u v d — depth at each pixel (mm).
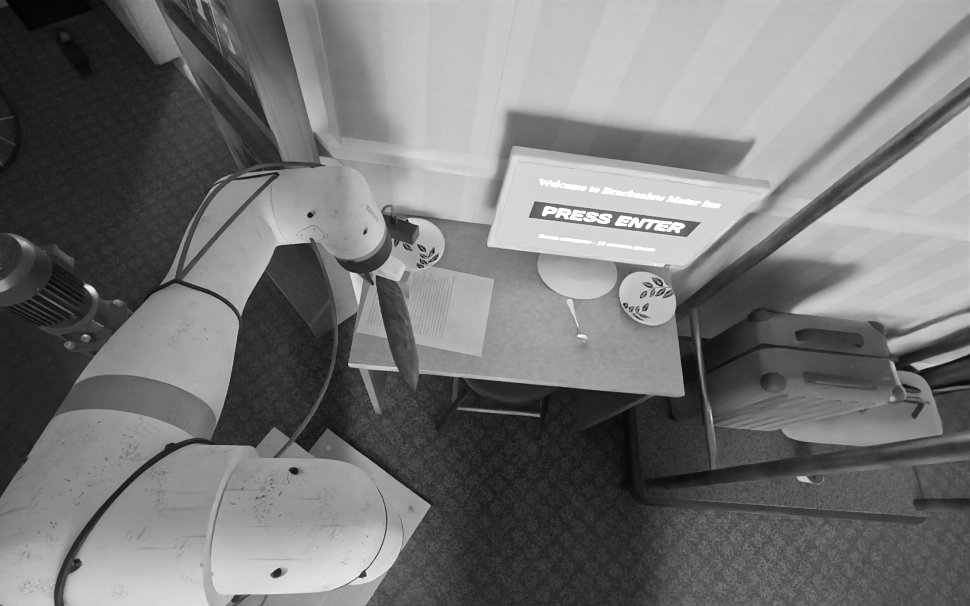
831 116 873
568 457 1769
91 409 384
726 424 1496
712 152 974
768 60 778
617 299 1214
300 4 737
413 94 885
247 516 354
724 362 1299
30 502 335
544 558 1622
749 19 719
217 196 610
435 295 1155
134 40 2323
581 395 1807
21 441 1575
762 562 1704
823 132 908
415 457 1702
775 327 1182
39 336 1710
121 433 378
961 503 1452
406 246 1190
